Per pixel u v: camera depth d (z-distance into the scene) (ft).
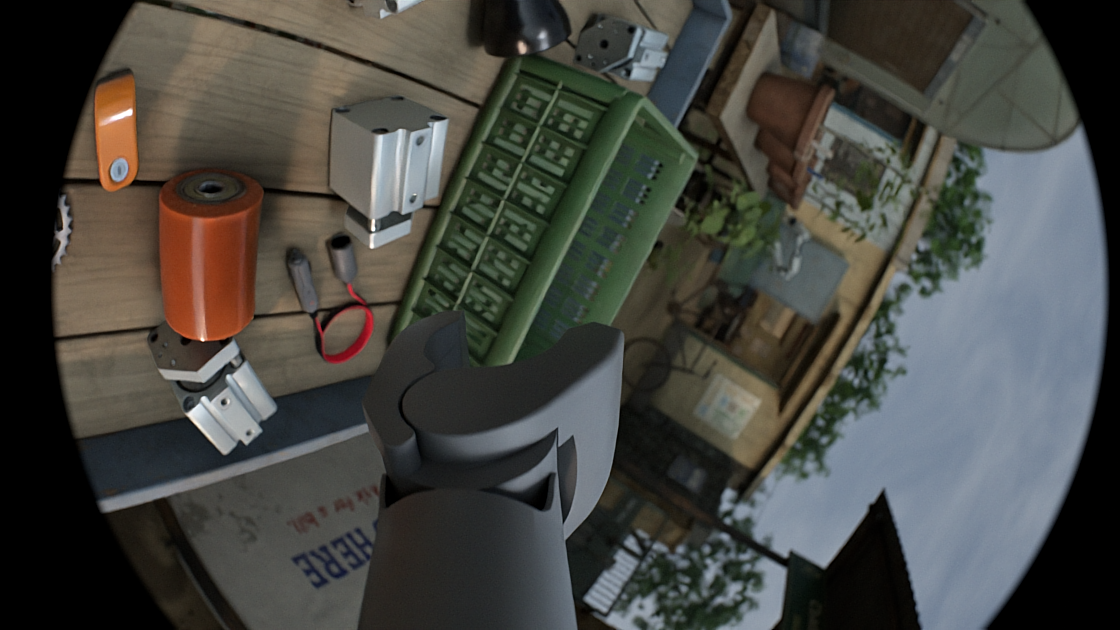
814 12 10.278
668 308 17.628
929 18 6.823
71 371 0.639
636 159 2.440
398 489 0.484
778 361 34.998
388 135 1.102
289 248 1.278
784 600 5.660
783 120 3.162
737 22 2.899
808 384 23.020
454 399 0.530
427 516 0.399
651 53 1.946
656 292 18.531
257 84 0.906
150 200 0.769
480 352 1.755
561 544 0.455
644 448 23.340
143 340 0.884
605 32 1.857
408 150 1.161
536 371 0.593
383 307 1.831
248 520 3.663
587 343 0.684
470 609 0.306
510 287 1.689
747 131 3.806
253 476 4.224
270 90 0.951
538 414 0.517
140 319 0.855
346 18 1.017
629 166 2.457
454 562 0.349
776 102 3.151
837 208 5.733
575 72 1.533
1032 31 4.346
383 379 0.559
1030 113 6.602
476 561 0.355
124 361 0.830
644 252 2.450
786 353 34.723
